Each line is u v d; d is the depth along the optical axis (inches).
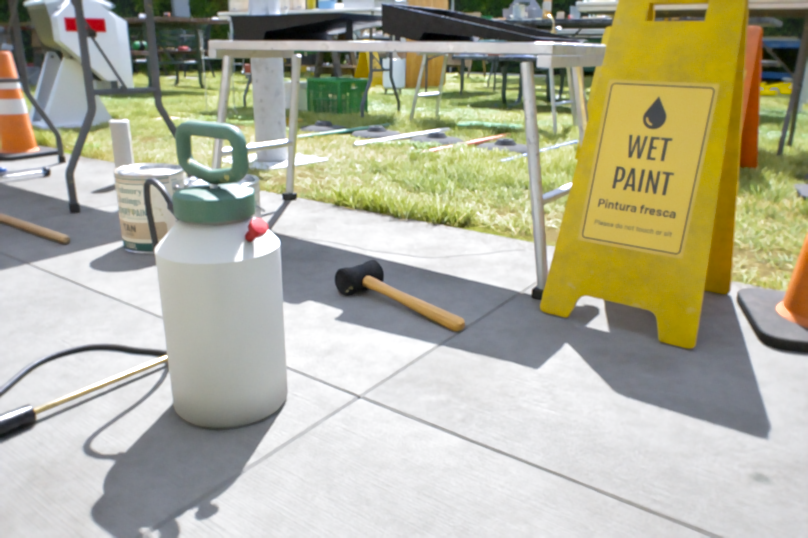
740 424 34.71
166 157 114.53
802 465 31.26
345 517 27.44
